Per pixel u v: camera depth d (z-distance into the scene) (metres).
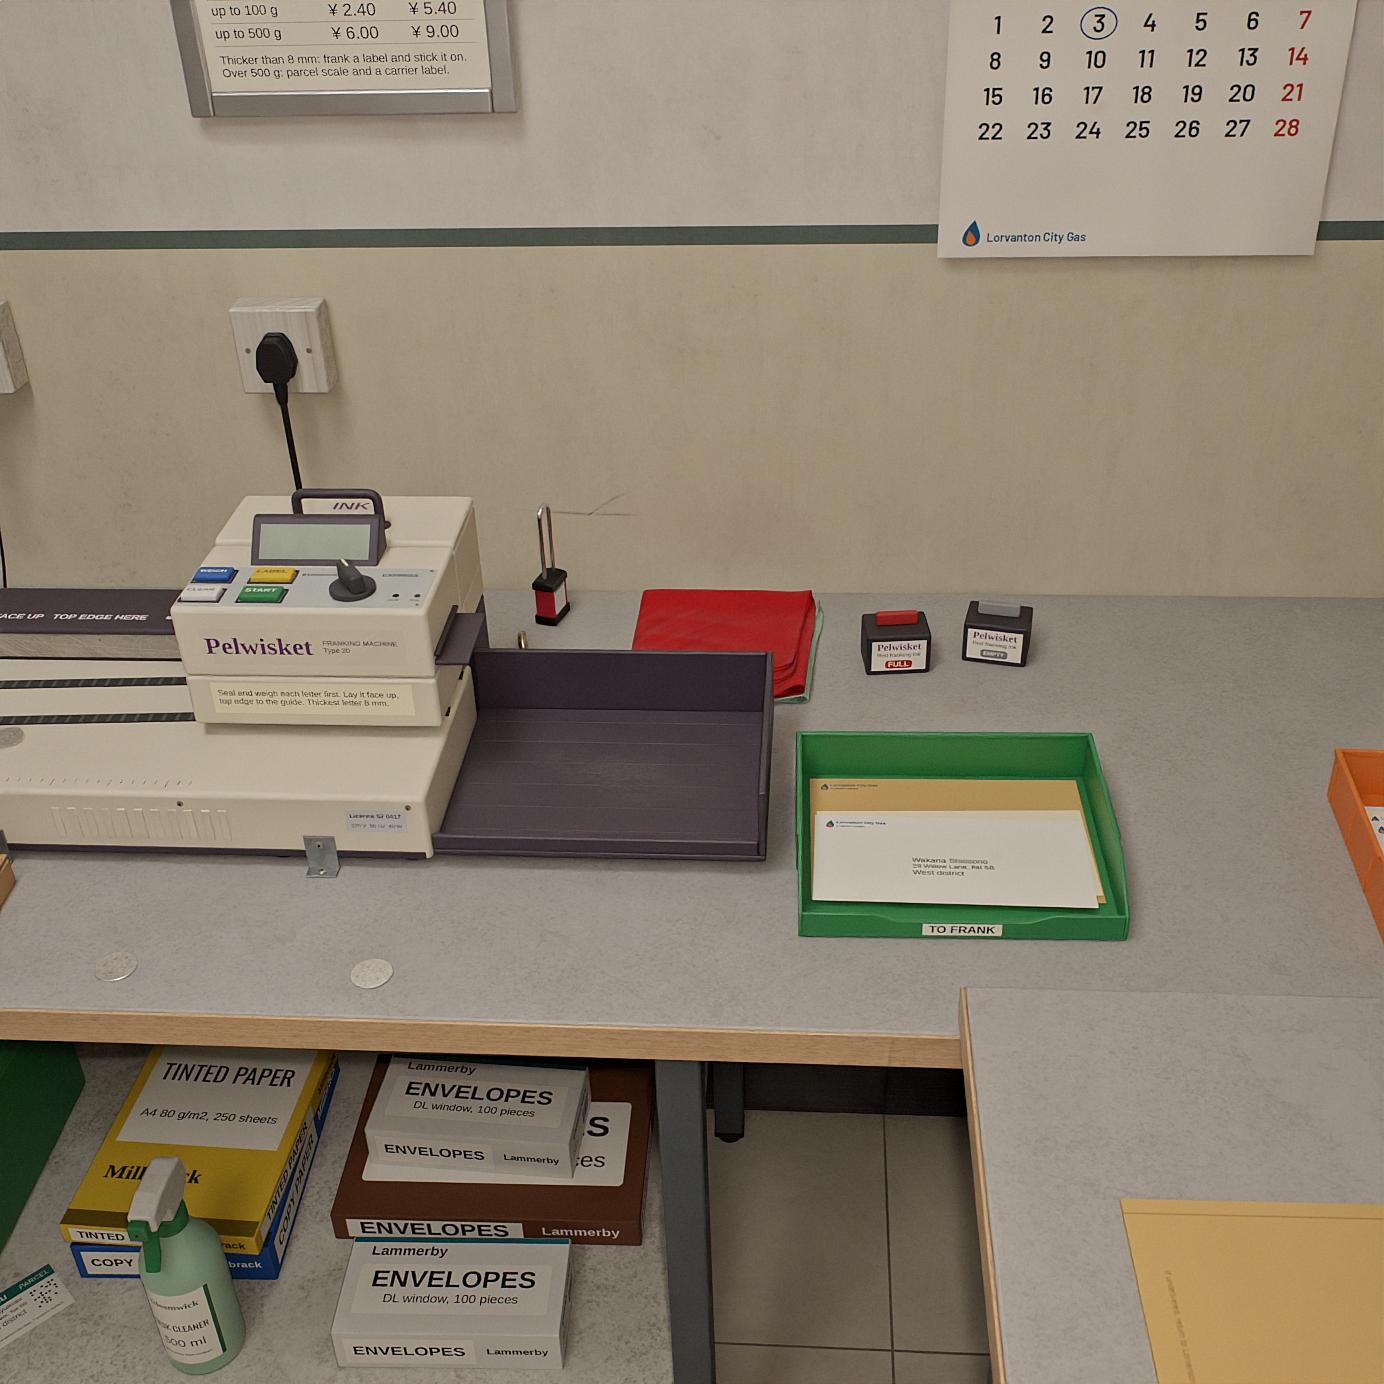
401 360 1.580
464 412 1.606
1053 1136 0.981
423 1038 1.174
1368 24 1.354
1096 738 1.444
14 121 1.479
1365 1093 1.003
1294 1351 0.848
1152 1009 1.070
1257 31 1.358
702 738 1.423
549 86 1.428
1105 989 1.173
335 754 1.327
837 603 1.665
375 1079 1.848
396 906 1.275
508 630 1.637
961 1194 1.982
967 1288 1.867
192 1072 1.813
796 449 1.602
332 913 1.270
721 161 1.454
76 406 1.632
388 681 1.311
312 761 1.320
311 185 1.492
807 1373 1.781
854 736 1.374
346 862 1.324
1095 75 1.385
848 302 1.517
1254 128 1.399
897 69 1.400
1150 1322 0.865
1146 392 1.545
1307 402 1.539
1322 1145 0.969
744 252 1.498
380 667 1.303
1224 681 1.518
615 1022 1.159
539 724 1.450
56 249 1.543
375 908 1.274
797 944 1.224
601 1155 1.744
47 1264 1.692
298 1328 1.618
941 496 1.619
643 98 1.428
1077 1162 0.964
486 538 1.682
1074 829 1.313
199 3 1.399
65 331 1.588
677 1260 1.362
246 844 1.311
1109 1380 0.841
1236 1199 0.937
